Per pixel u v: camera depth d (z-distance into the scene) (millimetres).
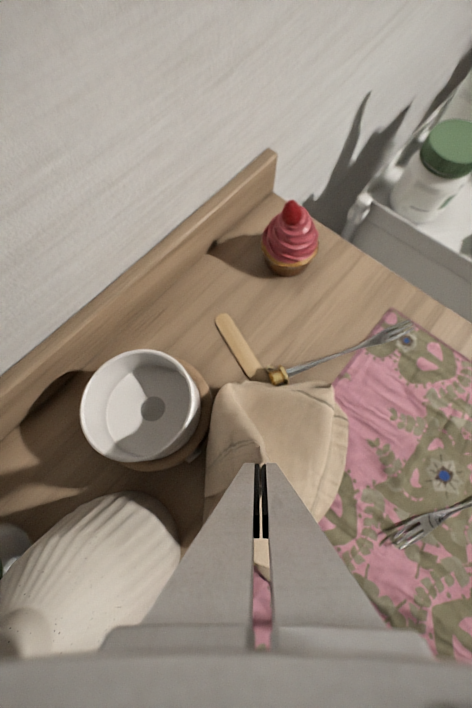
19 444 272
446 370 306
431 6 458
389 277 341
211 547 76
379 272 343
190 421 216
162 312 318
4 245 185
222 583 65
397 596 243
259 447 130
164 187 254
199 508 259
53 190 187
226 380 297
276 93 294
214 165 286
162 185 251
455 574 250
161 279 305
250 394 275
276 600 61
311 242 305
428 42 534
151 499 253
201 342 309
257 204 365
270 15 236
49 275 221
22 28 140
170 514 256
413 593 244
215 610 59
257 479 112
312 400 263
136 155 215
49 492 260
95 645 153
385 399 294
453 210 478
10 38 139
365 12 333
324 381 299
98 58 166
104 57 167
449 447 282
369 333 318
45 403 284
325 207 655
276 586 64
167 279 314
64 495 260
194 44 201
